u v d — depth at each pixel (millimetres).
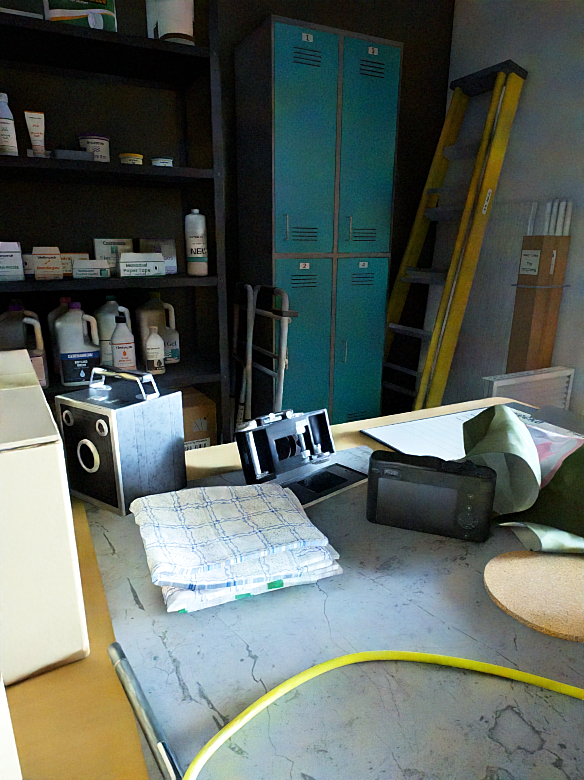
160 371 2037
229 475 587
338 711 290
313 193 2117
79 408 498
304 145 2047
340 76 2040
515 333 2293
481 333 2608
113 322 2071
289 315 1942
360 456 641
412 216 2822
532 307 2199
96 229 2133
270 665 321
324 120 2058
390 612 368
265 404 2369
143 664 322
